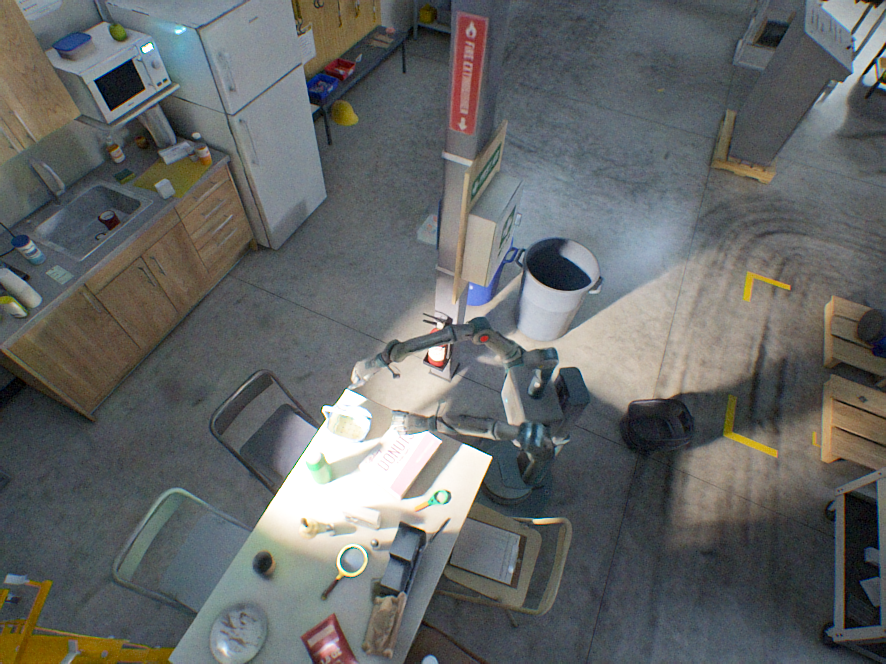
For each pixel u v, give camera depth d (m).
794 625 2.528
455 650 2.038
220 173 3.193
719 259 4.010
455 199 2.042
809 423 3.191
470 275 2.239
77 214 2.892
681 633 2.491
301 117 3.476
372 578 1.929
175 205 2.905
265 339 3.413
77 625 2.415
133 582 2.532
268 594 1.883
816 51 3.766
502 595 2.162
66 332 2.611
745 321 3.653
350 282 3.732
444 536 2.028
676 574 2.648
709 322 3.636
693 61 5.891
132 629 2.415
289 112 3.337
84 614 2.443
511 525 2.333
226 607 1.853
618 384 3.308
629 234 4.138
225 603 1.861
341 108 4.822
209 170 3.044
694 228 4.210
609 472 2.959
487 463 2.212
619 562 2.673
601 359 3.417
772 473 2.990
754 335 3.582
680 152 4.828
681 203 4.391
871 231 4.272
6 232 2.687
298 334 3.447
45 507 2.726
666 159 4.755
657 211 4.318
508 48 5.907
